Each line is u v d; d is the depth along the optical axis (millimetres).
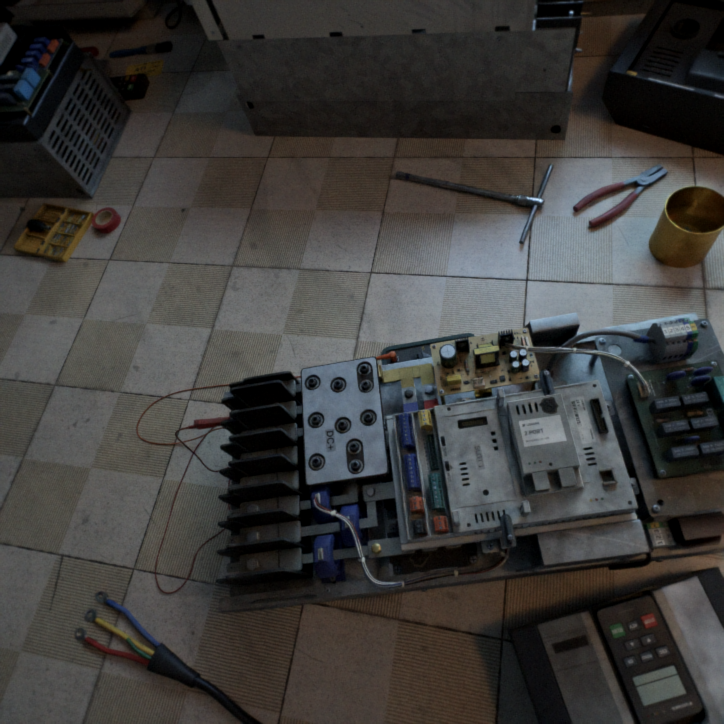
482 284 1010
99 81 1296
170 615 853
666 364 641
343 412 692
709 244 904
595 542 566
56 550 931
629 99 1052
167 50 1481
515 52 966
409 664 768
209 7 1047
